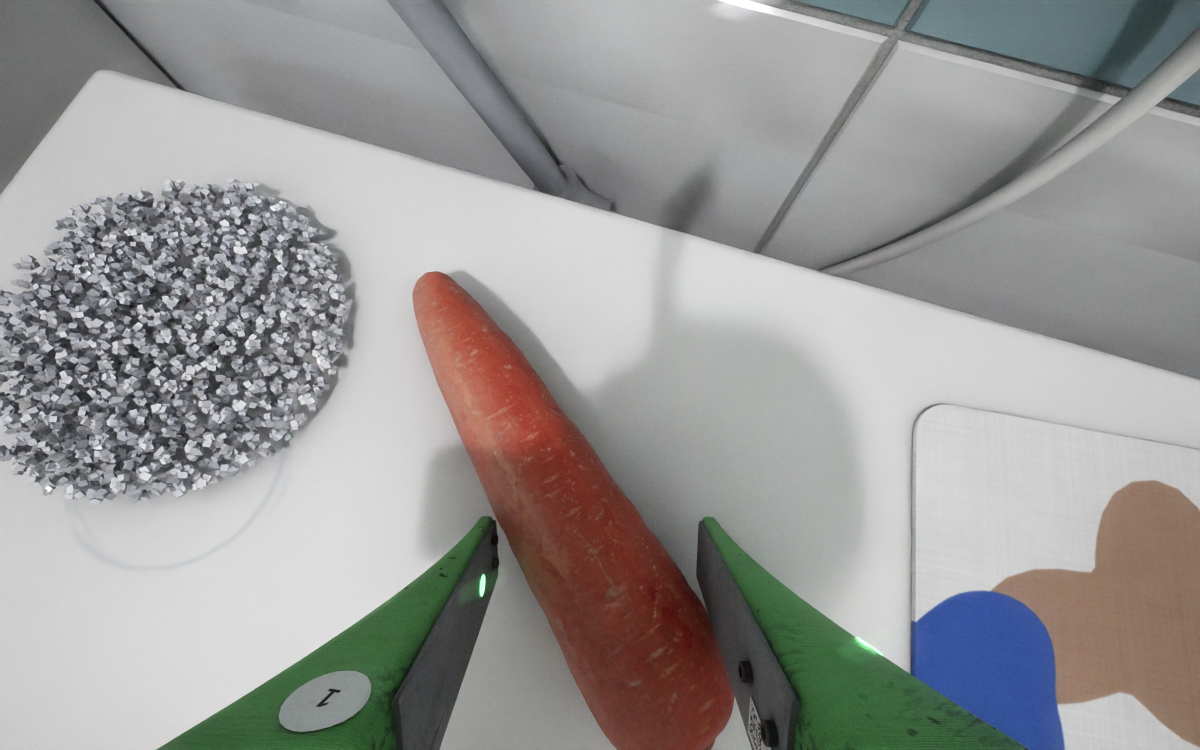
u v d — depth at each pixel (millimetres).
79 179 183
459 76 164
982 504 160
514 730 140
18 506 152
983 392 173
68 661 141
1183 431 172
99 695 139
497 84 174
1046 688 145
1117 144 154
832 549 157
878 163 186
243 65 242
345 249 179
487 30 183
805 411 169
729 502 159
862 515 160
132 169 185
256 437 154
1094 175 166
